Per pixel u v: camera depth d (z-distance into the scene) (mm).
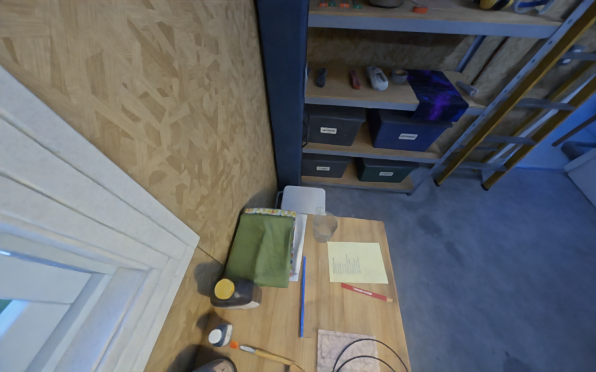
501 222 1768
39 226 185
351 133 1439
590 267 1538
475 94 1191
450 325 1295
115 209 250
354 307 598
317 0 994
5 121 155
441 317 1321
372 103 1184
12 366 225
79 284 286
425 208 1846
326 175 1903
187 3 366
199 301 514
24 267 227
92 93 224
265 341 545
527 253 1598
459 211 1832
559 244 1650
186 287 448
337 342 543
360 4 901
